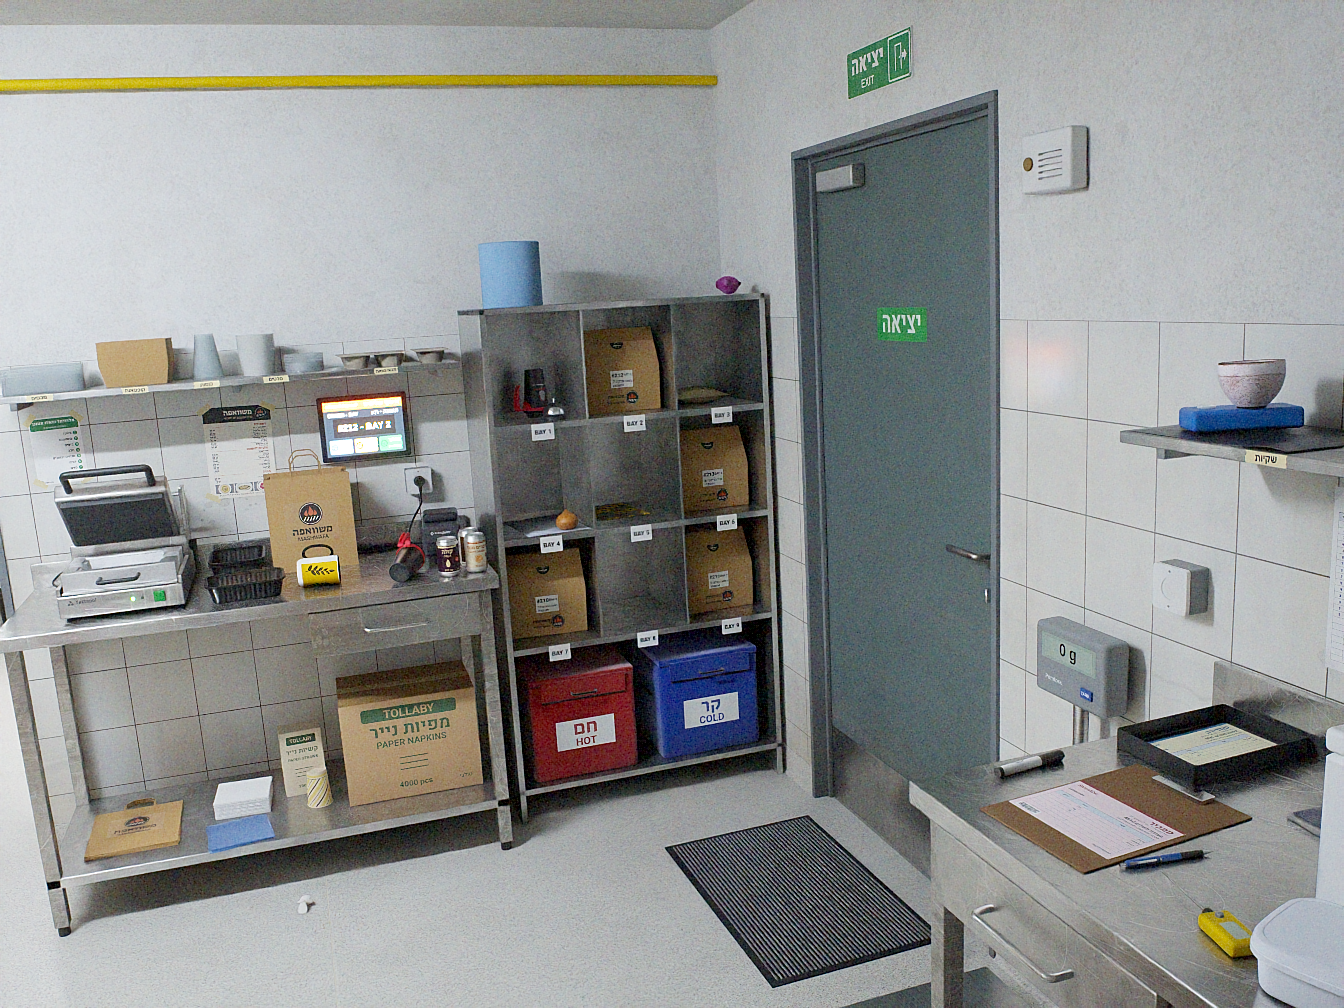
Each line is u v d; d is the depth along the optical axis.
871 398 3.247
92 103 3.364
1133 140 2.074
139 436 3.559
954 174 2.725
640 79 3.822
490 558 3.717
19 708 3.025
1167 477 2.094
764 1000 2.724
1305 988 1.184
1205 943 1.335
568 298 3.929
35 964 3.026
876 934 2.964
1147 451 2.136
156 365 3.355
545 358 3.925
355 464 3.789
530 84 3.721
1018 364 2.488
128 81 3.331
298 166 3.581
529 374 3.667
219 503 3.669
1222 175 1.887
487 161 3.766
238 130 3.507
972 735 2.934
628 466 4.086
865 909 3.089
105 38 3.347
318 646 3.238
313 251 3.637
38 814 3.084
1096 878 1.498
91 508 3.145
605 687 3.761
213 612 3.126
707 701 3.900
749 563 3.963
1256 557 1.913
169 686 3.710
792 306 3.557
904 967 2.822
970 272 2.710
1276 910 1.275
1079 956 1.450
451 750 3.576
